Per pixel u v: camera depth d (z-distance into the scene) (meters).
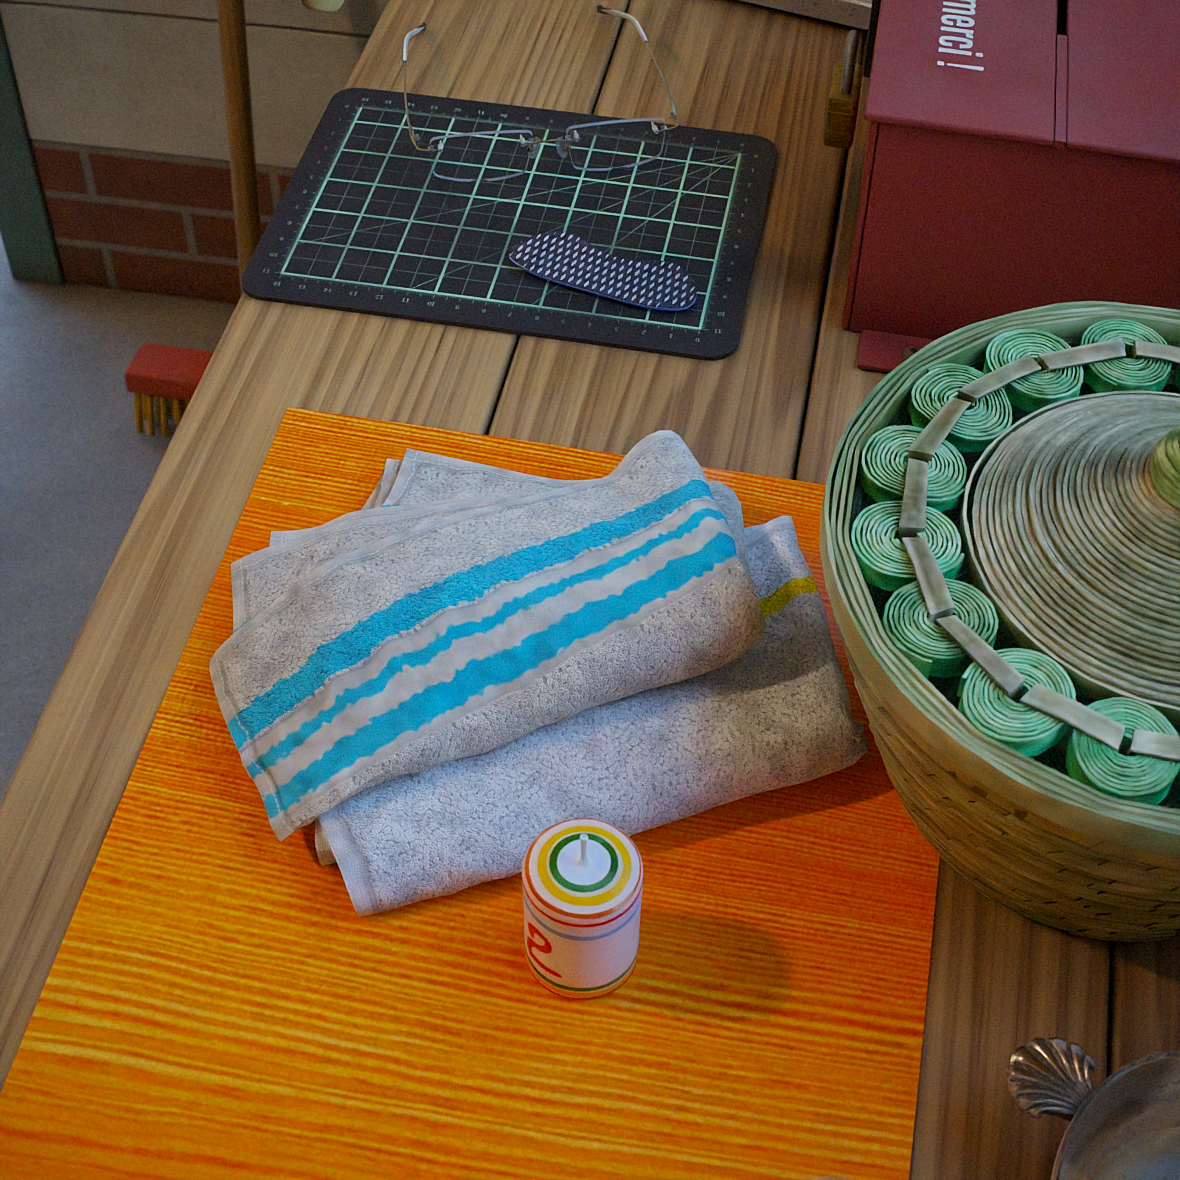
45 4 1.936
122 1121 0.602
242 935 0.649
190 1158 0.594
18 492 2.012
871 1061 0.621
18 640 1.877
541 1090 0.612
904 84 0.780
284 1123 0.603
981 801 0.572
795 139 0.961
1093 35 0.810
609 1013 0.632
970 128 0.761
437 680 0.663
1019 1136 0.604
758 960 0.646
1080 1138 0.578
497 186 0.926
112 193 2.118
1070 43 0.805
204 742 0.703
